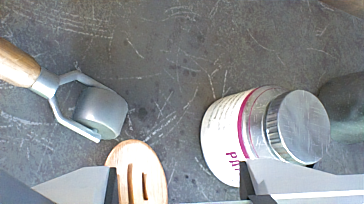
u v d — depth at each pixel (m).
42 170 0.559
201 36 0.679
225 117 0.628
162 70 0.645
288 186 0.173
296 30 0.758
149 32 0.644
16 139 0.551
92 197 0.172
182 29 0.667
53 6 0.592
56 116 0.552
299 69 0.749
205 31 0.683
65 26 0.595
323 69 0.771
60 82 0.559
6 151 0.545
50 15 0.588
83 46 0.601
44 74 0.545
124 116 0.577
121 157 0.582
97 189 0.188
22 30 0.571
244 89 0.699
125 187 0.588
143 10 0.645
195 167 0.646
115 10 0.627
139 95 0.625
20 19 0.572
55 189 0.190
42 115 0.568
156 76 0.640
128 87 0.620
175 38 0.660
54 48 0.585
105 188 0.198
